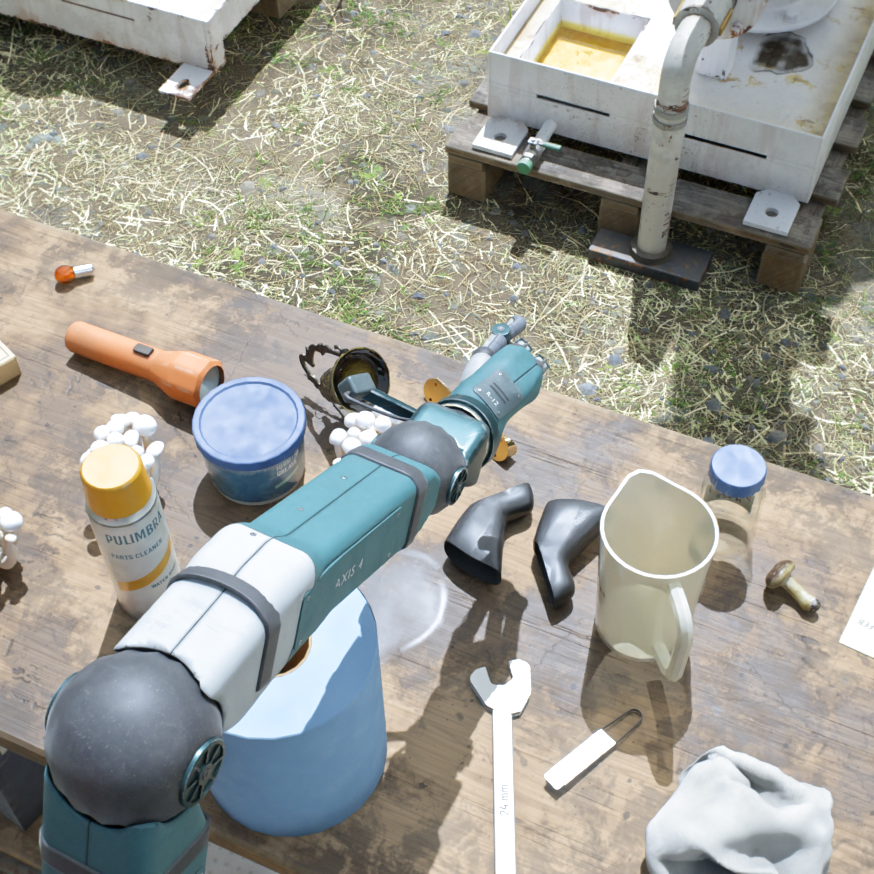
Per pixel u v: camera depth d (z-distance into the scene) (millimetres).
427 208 2964
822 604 1347
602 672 1304
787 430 2573
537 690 1294
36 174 3061
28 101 3224
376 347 1569
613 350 2705
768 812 1143
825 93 2798
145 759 737
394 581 1371
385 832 1209
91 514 1227
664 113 2531
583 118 2845
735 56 2880
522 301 2793
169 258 2887
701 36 2481
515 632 1333
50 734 757
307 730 1064
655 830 1158
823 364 2674
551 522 1365
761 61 2867
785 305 2774
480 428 1098
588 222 2931
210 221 2952
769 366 2673
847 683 1293
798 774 1237
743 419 2590
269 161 3076
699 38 2475
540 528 1365
